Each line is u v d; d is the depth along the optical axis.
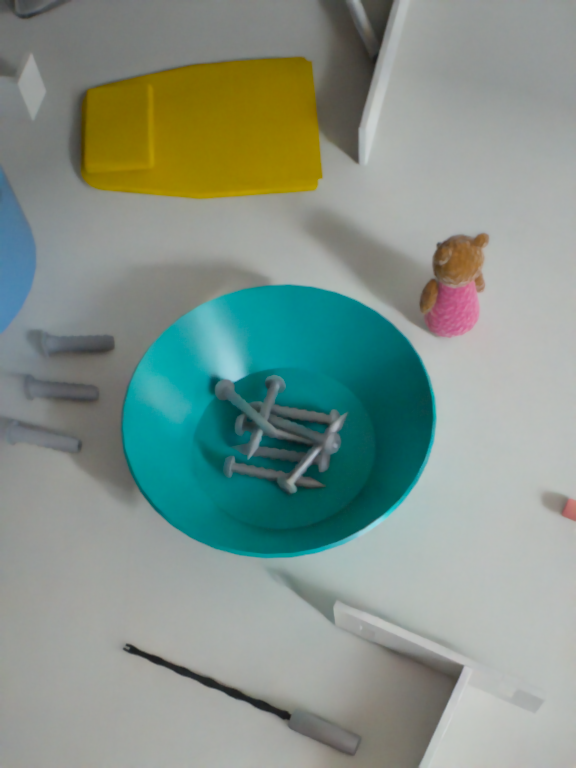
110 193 0.369
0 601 0.311
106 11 0.402
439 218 0.363
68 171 0.373
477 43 0.394
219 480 0.320
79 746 0.294
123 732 0.295
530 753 0.291
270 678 0.301
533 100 0.383
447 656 0.283
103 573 0.314
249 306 0.324
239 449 0.321
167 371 0.318
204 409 0.330
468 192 0.367
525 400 0.335
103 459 0.328
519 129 0.378
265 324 0.327
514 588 0.310
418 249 0.358
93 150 0.367
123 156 0.366
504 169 0.371
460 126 0.378
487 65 0.390
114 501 0.323
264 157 0.370
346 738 0.286
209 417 0.329
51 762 0.292
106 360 0.342
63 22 0.401
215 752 0.293
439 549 0.315
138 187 0.366
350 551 0.315
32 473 0.327
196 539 0.290
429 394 0.306
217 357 0.328
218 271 0.355
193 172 0.368
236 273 0.355
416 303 0.349
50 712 0.298
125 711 0.297
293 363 0.335
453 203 0.365
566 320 0.346
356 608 0.289
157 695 0.299
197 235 0.361
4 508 0.322
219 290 0.352
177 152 0.372
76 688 0.300
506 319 0.346
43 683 0.301
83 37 0.397
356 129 0.378
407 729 0.294
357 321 0.321
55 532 0.319
